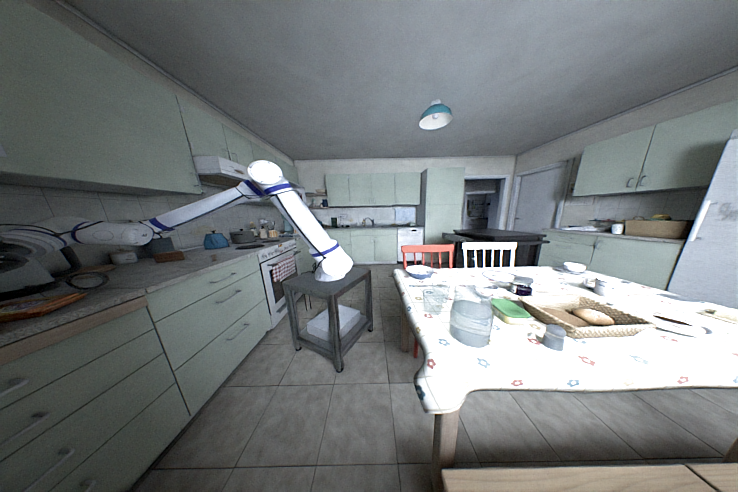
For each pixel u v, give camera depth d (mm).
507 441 675
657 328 493
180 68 1156
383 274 2558
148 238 637
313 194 3079
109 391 501
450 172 2655
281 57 1093
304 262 1977
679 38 1030
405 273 980
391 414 774
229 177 1180
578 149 2209
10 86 507
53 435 412
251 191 784
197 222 1354
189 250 1254
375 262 3069
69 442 433
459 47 1054
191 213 723
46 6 747
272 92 1400
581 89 1450
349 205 3021
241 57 1087
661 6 864
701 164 1230
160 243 1018
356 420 755
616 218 1888
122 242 573
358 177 2911
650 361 384
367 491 561
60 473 419
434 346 440
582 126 2102
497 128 2102
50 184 676
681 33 1001
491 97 1525
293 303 1080
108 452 494
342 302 1771
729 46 1090
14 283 520
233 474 605
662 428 703
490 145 2641
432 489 562
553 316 483
